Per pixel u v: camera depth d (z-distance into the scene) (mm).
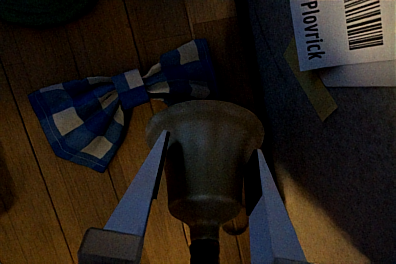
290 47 208
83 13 202
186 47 218
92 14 206
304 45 179
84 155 213
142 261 243
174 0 222
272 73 244
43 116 202
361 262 200
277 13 214
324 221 230
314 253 258
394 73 138
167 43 225
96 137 211
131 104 207
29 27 196
